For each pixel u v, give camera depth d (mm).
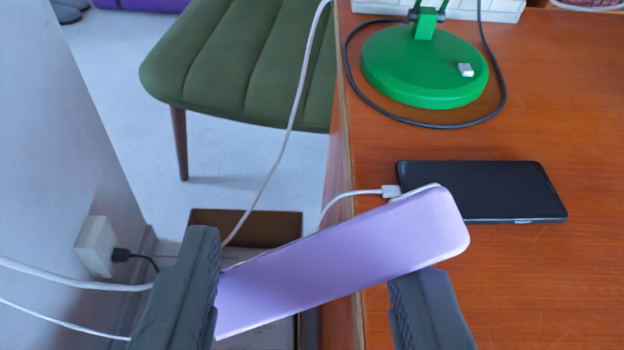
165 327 118
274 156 1419
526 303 329
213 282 156
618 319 326
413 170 402
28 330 632
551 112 494
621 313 329
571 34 624
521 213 377
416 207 142
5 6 557
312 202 1301
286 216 1018
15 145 587
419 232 142
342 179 586
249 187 1322
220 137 1460
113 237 834
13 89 579
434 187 144
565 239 373
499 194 390
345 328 493
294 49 1102
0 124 556
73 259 754
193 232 155
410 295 136
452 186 392
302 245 155
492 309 323
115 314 943
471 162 415
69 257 740
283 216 1017
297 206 1287
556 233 377
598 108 506
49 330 687
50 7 657
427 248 141
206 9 1191
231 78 993
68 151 724
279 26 1189
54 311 700
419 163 409
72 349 762
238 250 1089
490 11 618
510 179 404
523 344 307
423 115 473
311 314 1064
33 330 644
